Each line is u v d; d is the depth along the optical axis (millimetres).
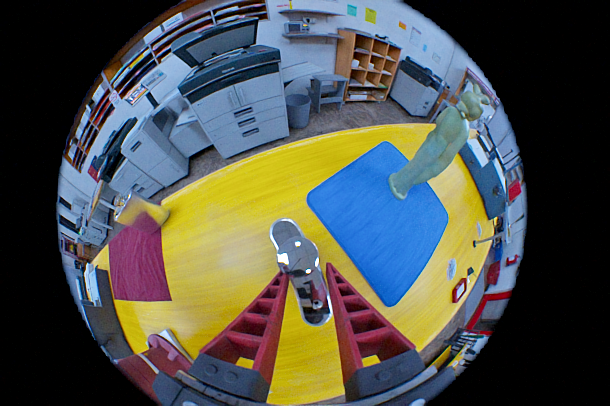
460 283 147
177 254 233
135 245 243
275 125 1215
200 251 234
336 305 67
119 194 130
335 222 234
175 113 1159
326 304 95
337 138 298
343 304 61
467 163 251
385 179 255
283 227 117
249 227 243
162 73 467
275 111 1069
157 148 864
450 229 206
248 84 756
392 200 239
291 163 281
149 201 202
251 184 271
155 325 170
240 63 568
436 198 232
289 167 278
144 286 205
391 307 178
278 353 166
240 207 257
